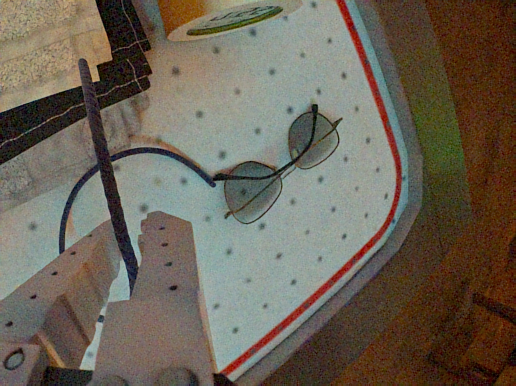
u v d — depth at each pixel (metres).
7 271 0.196
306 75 0.285
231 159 0.265
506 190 2.348
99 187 0.221
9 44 0.145
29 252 0.203
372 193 0.350
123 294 0.240
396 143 0.357
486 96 1.939
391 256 0.356
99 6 0.177
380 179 0.353
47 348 0.062
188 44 0.233
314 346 0.319
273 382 0.302
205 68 0.242
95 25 0.165
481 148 1.986
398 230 0.373
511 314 2.010
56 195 0.207
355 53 0.309
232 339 0.295
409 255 0.370
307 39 0.280
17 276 0.200
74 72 0.168
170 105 0.235
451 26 1.635
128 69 0.196
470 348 2.033
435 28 1.559
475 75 1.829
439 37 1.585
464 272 2.162
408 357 1.989
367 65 0.318
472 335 2.575
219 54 0.245
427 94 0.340
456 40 1.674
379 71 0.328
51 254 0.210
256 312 0.303
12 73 0.151
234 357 0.300
